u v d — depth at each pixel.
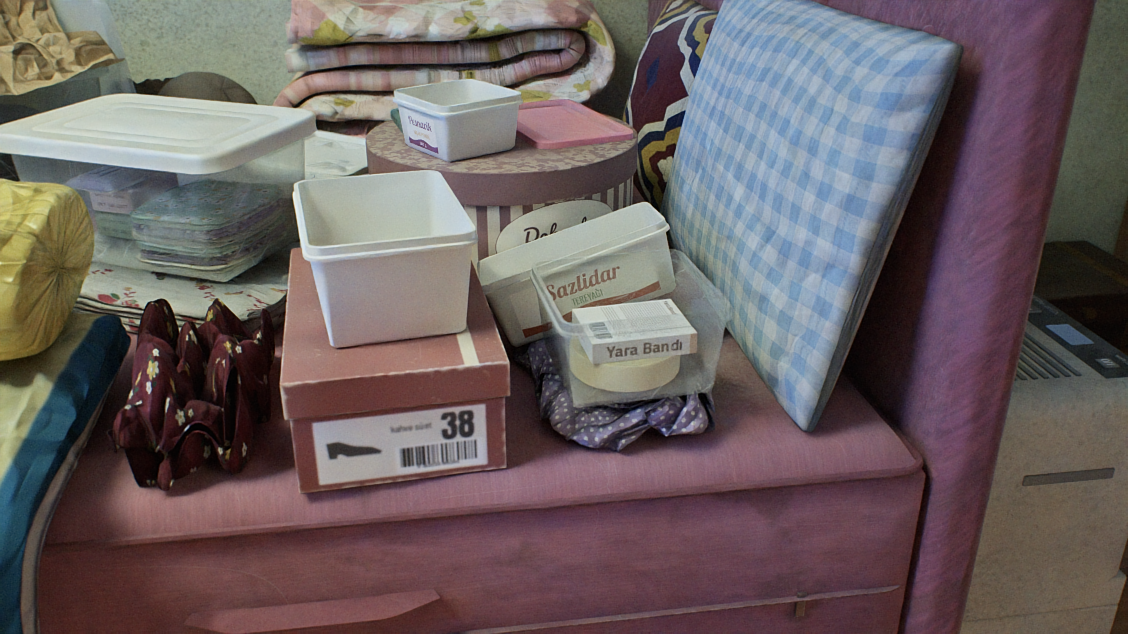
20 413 0.798
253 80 1.874
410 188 0.981
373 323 0.836
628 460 0.884
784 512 0.907
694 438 0.914
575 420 0.899
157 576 0.835
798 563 0.935
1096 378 1.037
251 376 0.857
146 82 1.711
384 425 0.824
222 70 1.859
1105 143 2.201
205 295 1.093
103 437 0.918
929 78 0.794
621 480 0.878
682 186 1.180
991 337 0.844
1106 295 1.978
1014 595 1.104
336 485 0.837
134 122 1.117
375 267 0.810
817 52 0.927
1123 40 2.106
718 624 0.951
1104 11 2.073
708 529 0.902
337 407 0.804
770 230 0.937
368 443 0.828
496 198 1.096
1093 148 2.202
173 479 0.825
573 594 0.910
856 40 0.888
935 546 0.939
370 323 0.835
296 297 0.939
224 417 0.824
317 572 0.857
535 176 1.092
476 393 0.826
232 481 0.851
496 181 1.088
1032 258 0.819
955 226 0.851
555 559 0.890
